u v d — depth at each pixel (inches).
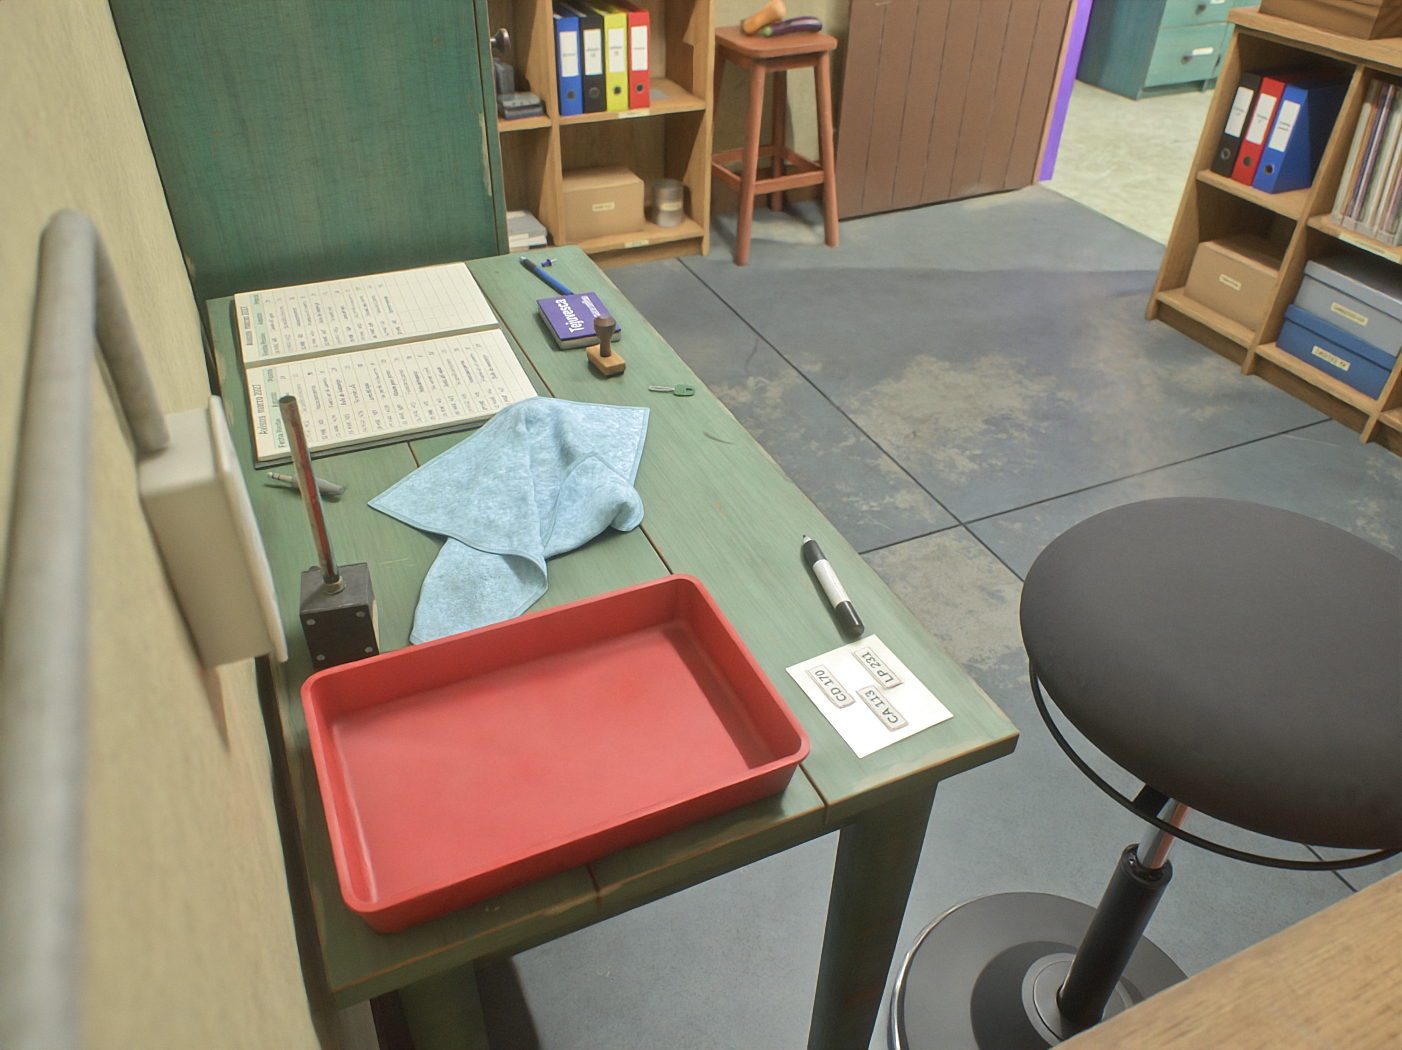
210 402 20.07
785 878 59.60
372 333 48.31
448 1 50.17
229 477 18.30
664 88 123.79
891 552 83.68
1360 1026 20.32
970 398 103.53
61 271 13.66
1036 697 36.08
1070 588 34.42
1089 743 68.09
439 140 53.63
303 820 27.42
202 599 19.58
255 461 40.51
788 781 28.07
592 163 130.44
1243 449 96.98
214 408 19.84
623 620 32.72
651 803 27.97
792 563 36.36
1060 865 60.64
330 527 37.46
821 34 121.94
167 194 49.81
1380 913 22.30
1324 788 28.60
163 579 18.43
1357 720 29.35
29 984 5.99
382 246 55.49
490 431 42.45
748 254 128.03
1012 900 56.63
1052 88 145.49
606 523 36.87
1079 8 140.78
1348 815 28.50
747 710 30.41
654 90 122.79
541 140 118.33
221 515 18.78
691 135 125.05
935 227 139.70
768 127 138.06
